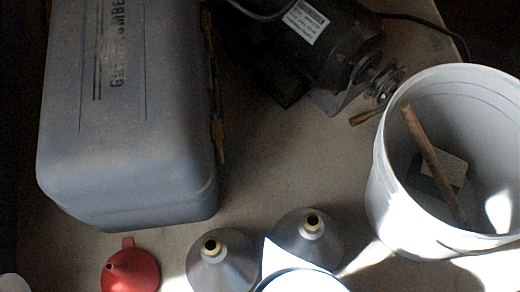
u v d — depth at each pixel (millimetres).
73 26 666
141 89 611
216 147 762
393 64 753
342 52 739
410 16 950
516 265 734
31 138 874
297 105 881
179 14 678
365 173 815
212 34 963
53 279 756
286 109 840
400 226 633
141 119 593
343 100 842
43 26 985
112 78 623
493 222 699
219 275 663
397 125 706
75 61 638
